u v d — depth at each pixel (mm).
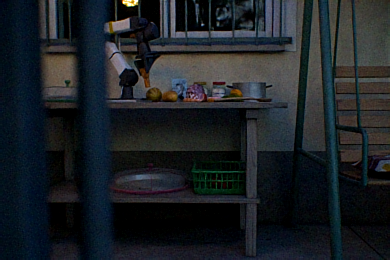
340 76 2094
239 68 2466
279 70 2459
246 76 2468
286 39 2404
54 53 2494
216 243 2172
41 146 328
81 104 325
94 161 327
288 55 2451
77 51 323
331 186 1598
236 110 2484
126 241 2207
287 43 2440
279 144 2491
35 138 317
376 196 2496
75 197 1983
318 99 2464
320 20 1736
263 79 2466
